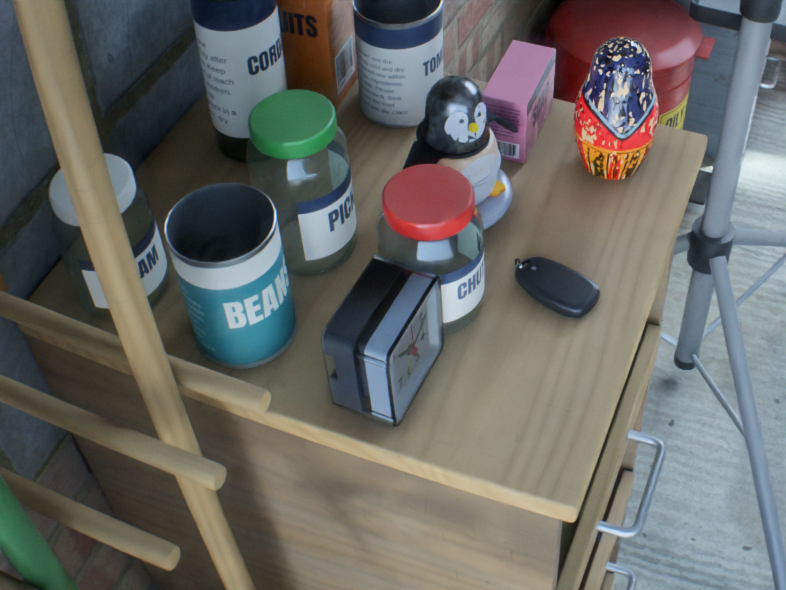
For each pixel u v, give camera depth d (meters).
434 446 0.694
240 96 0.820
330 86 0.913
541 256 0.832
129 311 0.536
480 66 1.791
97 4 0.748
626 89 0.840
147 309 0.549
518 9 1.927
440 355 0.750
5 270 0.709
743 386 1.619
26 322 0.623
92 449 0.840
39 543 0.485
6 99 0.669
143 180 0.843
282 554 0.861
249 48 0.794
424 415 0.711
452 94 0.763
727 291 1.647
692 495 1.729
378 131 0.919
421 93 0.910
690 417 1.846
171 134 0.888
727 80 2.213
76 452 0.851
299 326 0.753
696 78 2.230
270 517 0.815
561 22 1.970
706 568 1.631
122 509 0.912
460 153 0.784
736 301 1.906
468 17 1.659
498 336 0.769
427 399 0.721
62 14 0.418
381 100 0.906
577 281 0.801
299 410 0.700
